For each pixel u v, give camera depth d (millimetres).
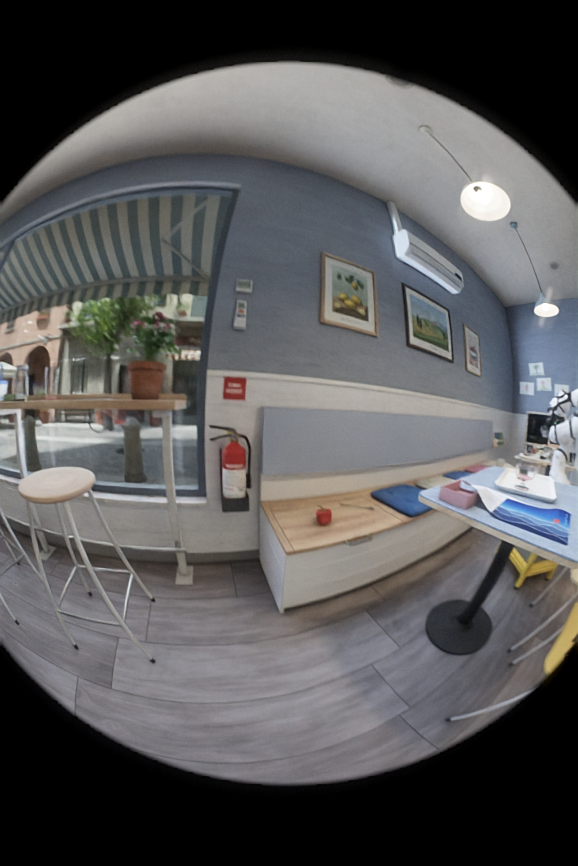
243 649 585
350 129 515
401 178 949
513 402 2581
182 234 1564
